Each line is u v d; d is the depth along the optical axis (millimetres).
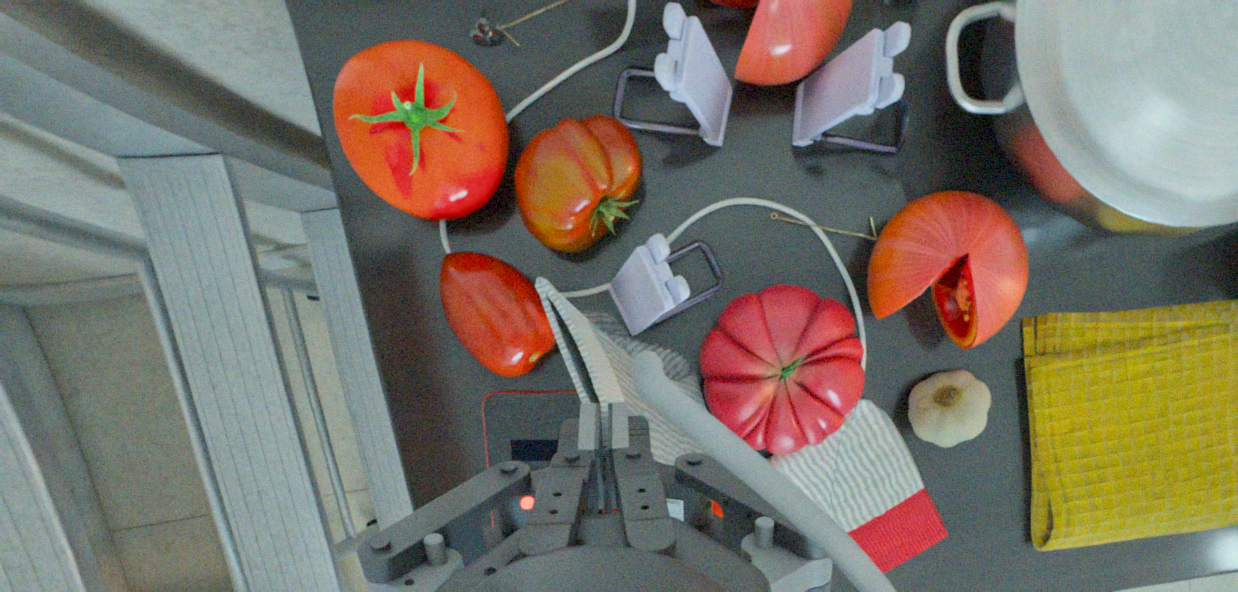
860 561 119
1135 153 395
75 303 1320
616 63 495
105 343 1336
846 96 434
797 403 492
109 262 1133
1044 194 447
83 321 1327
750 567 210
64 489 420
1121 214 427
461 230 517
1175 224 416
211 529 1417
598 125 458
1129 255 528
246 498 645
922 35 494
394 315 530
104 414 1364
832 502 562
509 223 517
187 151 582
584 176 448
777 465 539
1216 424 541
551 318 302
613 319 528
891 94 403
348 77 441
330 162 506
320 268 833
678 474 250
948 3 490
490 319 477
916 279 462
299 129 738
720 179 513
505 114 501
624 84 494
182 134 555
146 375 1349
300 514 656
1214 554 580
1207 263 530
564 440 276
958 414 514
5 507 401
